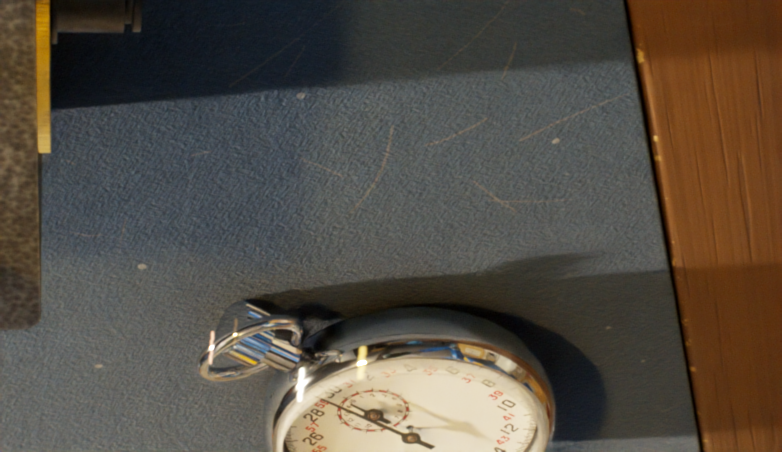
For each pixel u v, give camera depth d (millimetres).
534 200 328
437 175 320
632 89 308
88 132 303
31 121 238
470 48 297
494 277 344
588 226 335
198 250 329
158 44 289
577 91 307
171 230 324
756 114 316
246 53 293
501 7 291
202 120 303
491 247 337
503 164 319
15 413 361
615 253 342
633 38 300
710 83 309
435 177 320
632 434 390
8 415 362
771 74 308
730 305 358
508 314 353
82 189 313
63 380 355
